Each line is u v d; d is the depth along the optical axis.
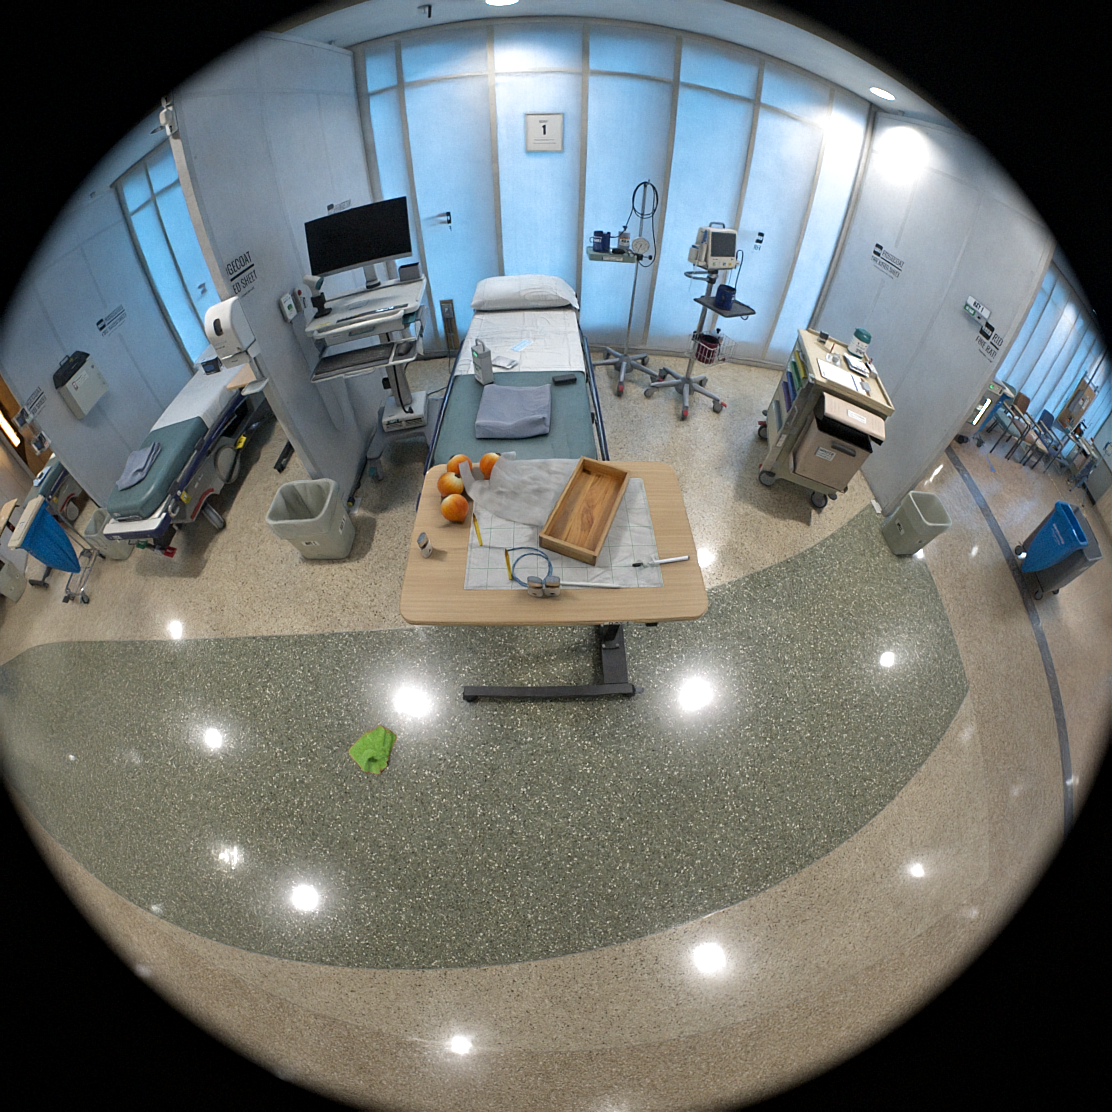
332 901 1.081
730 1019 0.730
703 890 1.151
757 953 0.931
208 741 1.411
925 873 0.937
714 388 2.918
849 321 2.256
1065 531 1.224
